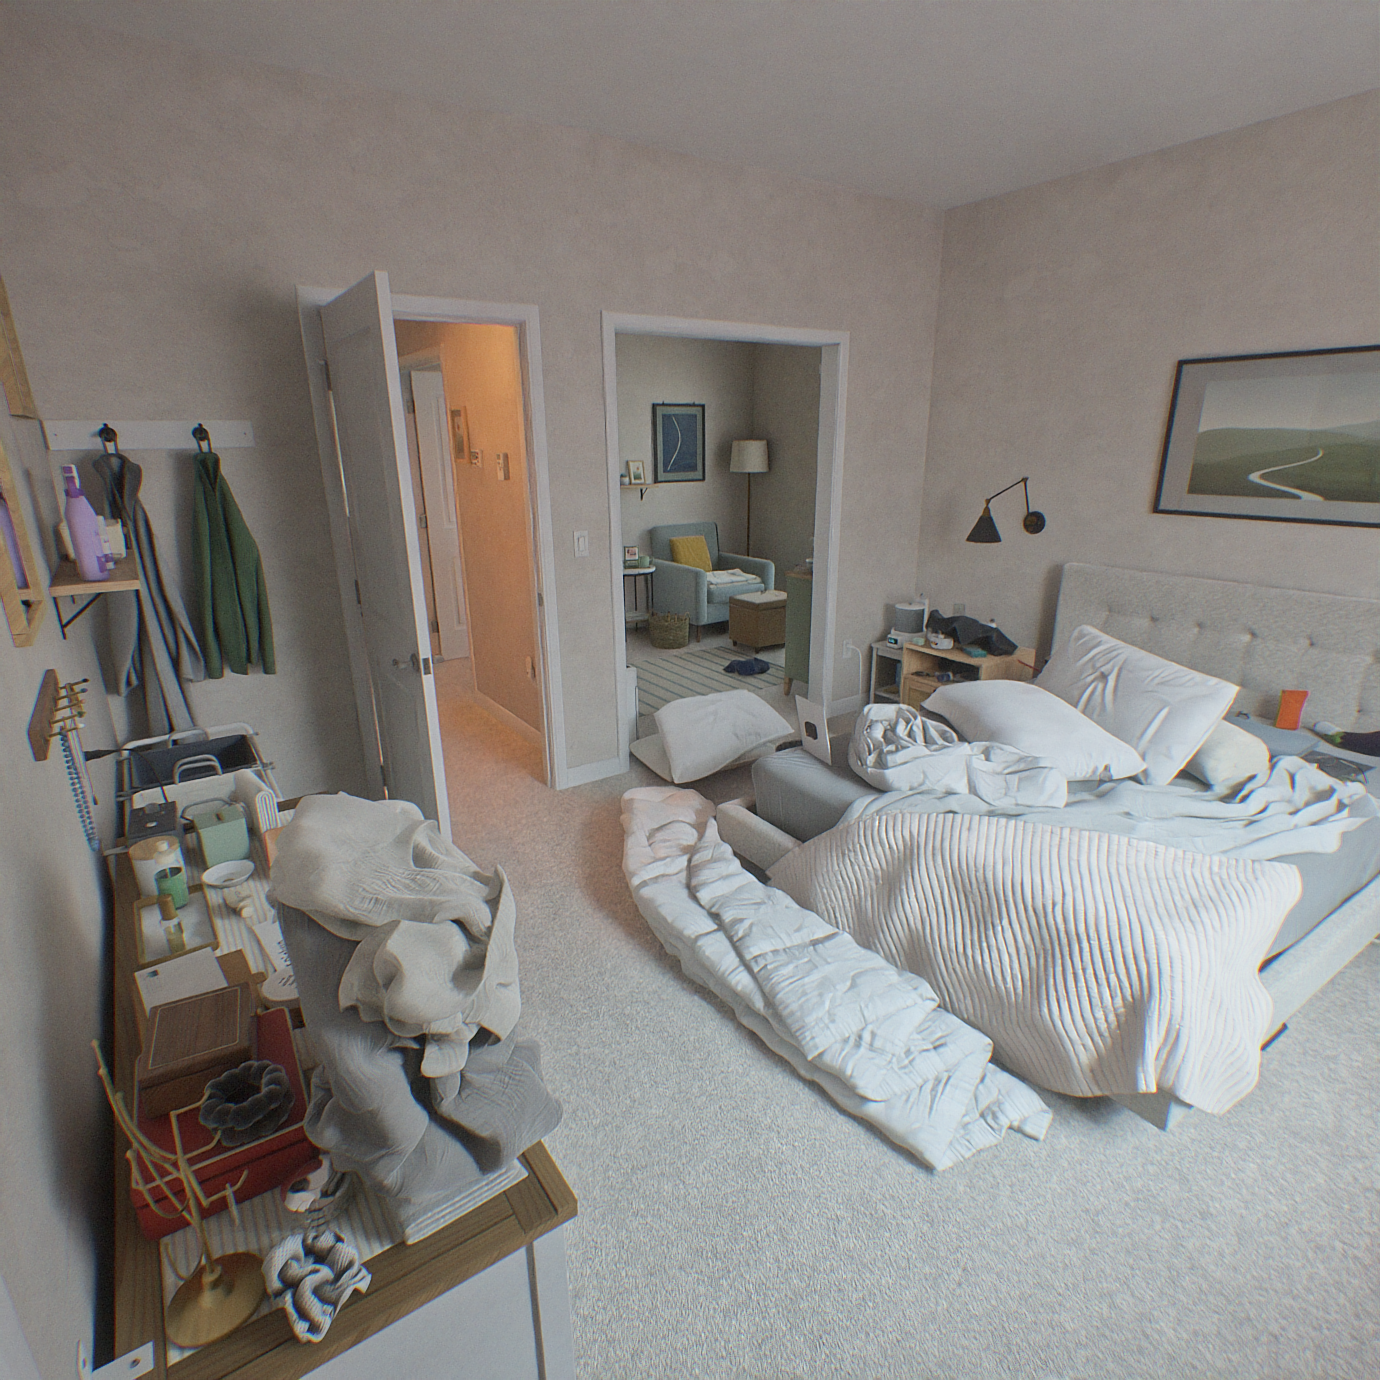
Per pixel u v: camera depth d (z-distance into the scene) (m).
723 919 2.494
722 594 6.438
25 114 2.259
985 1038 2.069
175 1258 0.854
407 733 2.849
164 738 2.546
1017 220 3.963
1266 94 2.858
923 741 2.858
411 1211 0.878
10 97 2.235
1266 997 1.967
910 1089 1.960
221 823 1.623
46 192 2.323
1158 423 3.600
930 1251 1.643
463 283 3.020
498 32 2.360
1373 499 3.012
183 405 2.632
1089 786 2.695
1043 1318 1.516
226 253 2.594
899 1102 1.937
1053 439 4.016
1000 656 4.016
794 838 2.792
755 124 3.080
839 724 4.636
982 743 2.711
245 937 1.406
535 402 3.276
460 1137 0.835
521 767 4.082
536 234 3.124
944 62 2.583
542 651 3.630
